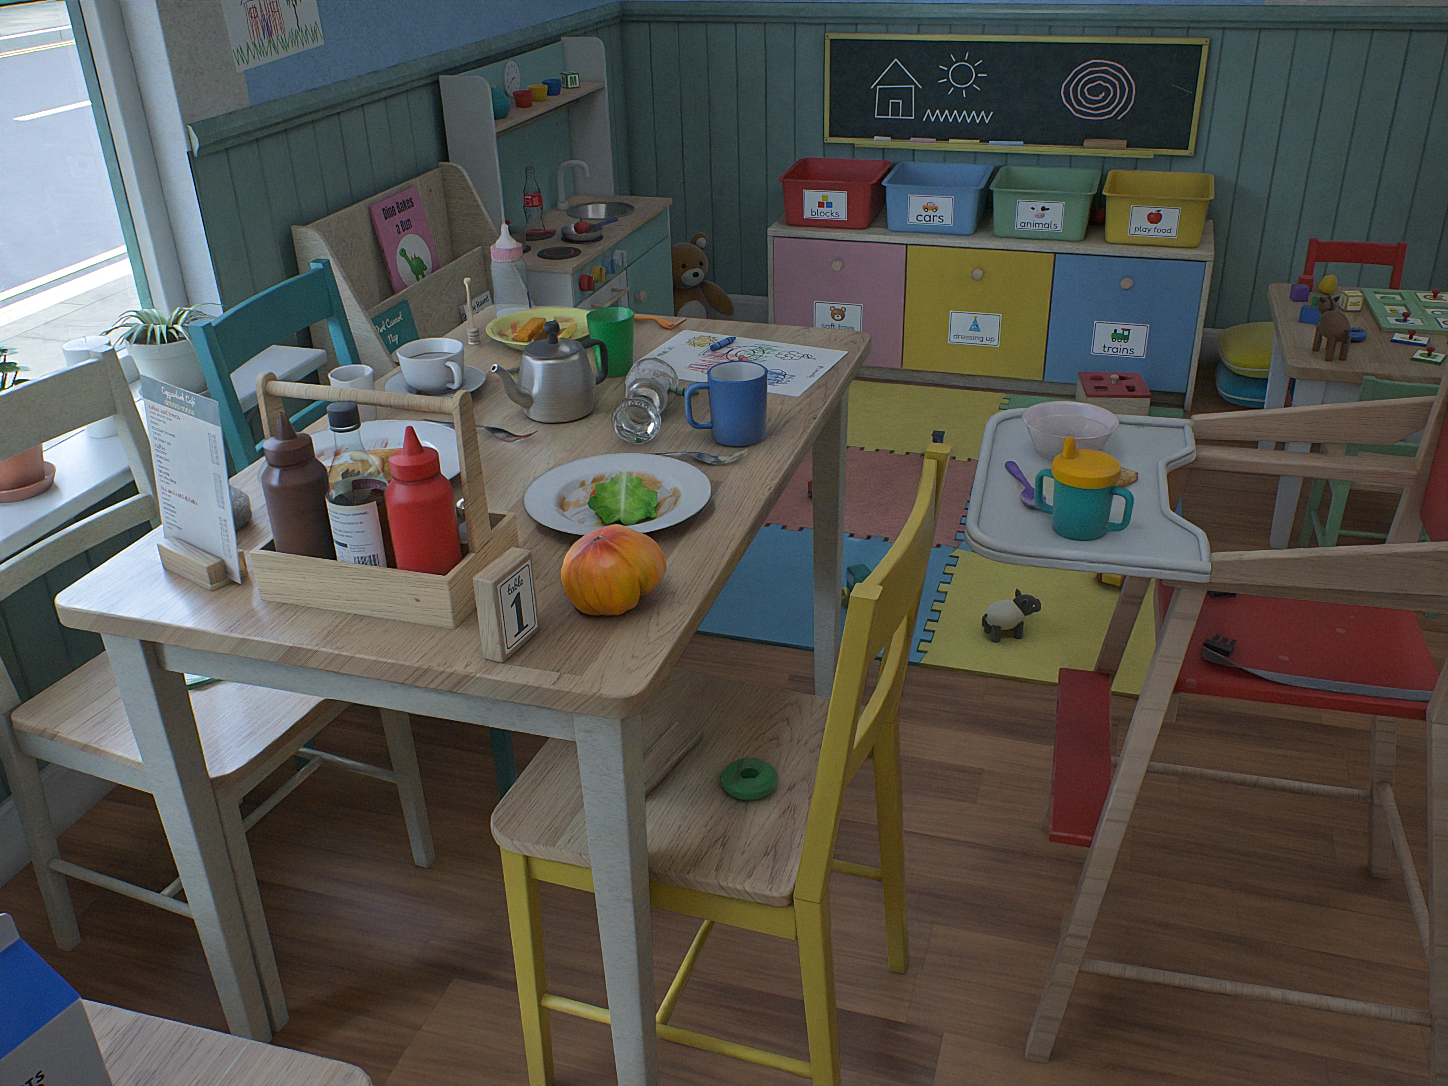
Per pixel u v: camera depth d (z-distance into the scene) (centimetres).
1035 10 372.2
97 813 226.6
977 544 148.9
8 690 175.8
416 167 307.2
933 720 245.0
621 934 144.9
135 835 221.2
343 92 272.9
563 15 371.3
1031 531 151.3
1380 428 169.3
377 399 134.1
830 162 404.1
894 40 386.7
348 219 277.3
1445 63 349.8
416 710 140.0
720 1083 174.1
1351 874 206.2
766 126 412.3
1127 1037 179.2
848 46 391.3
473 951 196.1
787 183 380.8
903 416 372.7
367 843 218.1
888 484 333.4
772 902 142.6
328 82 270.3
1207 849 212.1
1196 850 211.9
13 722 175.1
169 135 233.1
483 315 228.2
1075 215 361.4
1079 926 166.2
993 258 369.9
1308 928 196.3
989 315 377.8
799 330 217.2
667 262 384.9
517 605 130.1
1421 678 154.4
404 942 198.0
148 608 141.1
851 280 385.3
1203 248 356.6
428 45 305.2
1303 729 239.9
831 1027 149.2
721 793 157.3
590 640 133.4
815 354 206.6
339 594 138.4
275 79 254.0
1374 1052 176.1
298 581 139.3
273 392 137.7
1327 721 241.9
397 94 295.3
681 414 186.1
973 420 368.9
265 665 143.7
